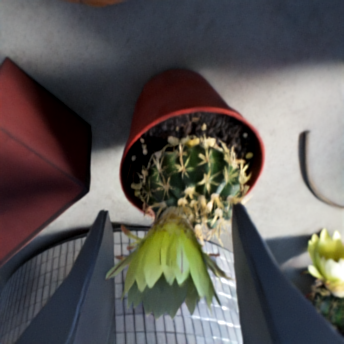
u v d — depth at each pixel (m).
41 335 0.090
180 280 0.100
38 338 0.089
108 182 0.220
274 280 0.091
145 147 0.145
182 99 0.142
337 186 0.222
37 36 0.164
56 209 0.164
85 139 0.179
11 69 0.165
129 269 0.115
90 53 0.169
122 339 0.184
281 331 0.081
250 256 0.098
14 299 0.239
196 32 0.163
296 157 0.208
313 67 0.174
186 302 0.122
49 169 0.148
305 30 0.164
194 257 0.109
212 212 0.137
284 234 0.250
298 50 0.169
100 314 0.110
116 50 0.168
